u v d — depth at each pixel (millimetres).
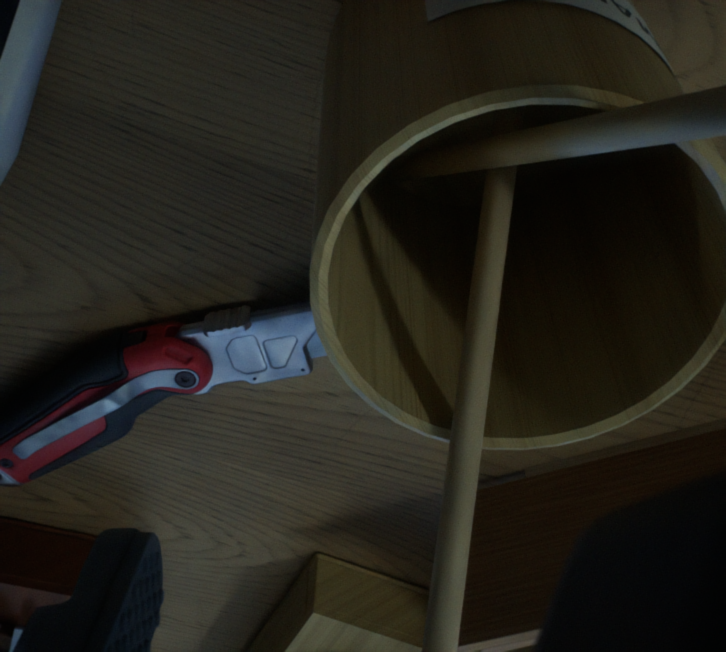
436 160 293
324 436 421
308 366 382
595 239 308
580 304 292
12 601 429
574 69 211
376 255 300
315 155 346
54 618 173
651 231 283
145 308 384
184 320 387
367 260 292
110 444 424
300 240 366
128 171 350
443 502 247
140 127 341
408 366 270
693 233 256
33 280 377
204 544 458
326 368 400
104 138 343
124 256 370
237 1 316
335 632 440
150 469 432
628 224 297
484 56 219
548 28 228
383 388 255
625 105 206
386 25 260
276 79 331
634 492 400
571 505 406
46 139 344
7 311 385
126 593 181
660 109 180
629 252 289
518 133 241
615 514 52
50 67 329
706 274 246
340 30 297
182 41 324
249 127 341
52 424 387
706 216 246
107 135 343
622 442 421
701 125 170
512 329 294
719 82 331
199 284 377
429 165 300
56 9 307
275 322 370
